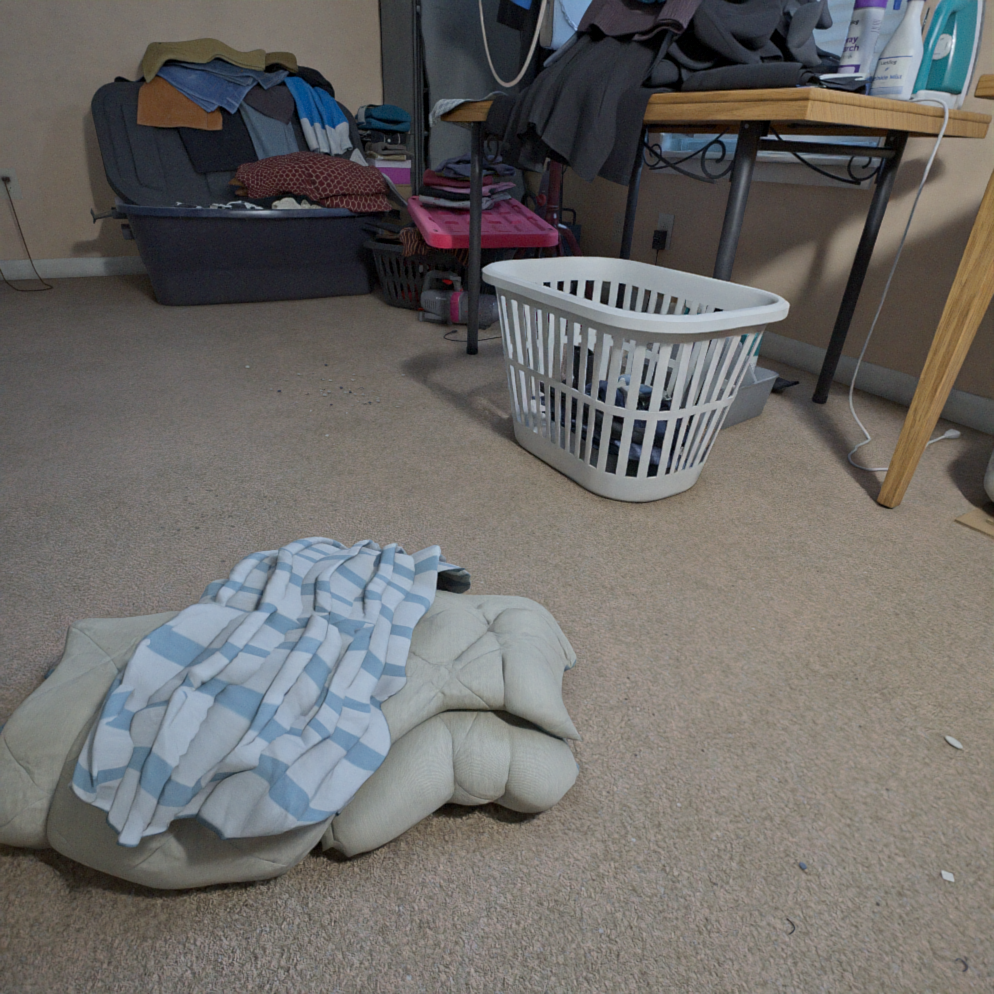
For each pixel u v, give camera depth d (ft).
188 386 5.875
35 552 3.496
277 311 8.525
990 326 5.495
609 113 4.516
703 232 8.014
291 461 4.602
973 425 5.728
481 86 9.931
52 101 8.968
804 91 3.540
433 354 7.075
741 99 3.840
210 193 8.730
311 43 10.101
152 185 8.424
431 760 2.057
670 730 2.591
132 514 3.881
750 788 2.368
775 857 2.138
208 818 1.666
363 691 1.919
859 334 6.519
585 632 3.097
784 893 2.034
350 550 2.505
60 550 3.522
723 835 2.200
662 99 4.274
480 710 2.211
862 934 1.935
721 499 4.354
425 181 8.220
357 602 2.193
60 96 8.984
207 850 1.808
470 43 9.670
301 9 9.847
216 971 1.782
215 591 2.256
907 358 6.151
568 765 2.225
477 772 2.059
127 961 1.795
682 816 2.257
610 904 1.983
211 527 3.789
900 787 2.397
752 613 3.278
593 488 4.296
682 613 3.255
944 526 4.150
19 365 6.199
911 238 5.908
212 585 2.295
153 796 1.657
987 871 2.124
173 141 8.703
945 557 3.821
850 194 6.318
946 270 5.706
